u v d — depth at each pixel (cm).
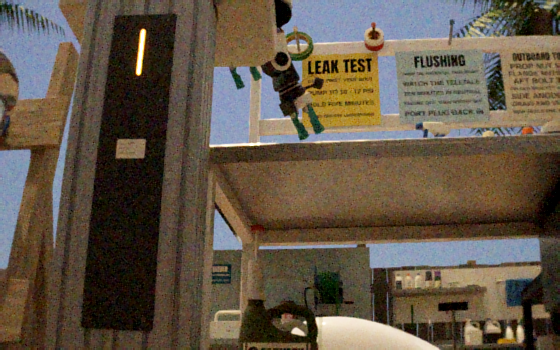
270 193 188.5
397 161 165.4
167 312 100.8
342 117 232.7
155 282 102.5
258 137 234.7
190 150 109.7
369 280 683.9
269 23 138.2
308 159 157.5
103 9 120.1
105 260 103.8
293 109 175.9
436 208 198.4
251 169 172.1
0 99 189.3
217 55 150.3
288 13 149.3
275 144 159.9
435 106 229.5
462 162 165.2
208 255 154.9
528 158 161.9
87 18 119.6
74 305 101.8
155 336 99.7
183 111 112.2
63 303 102.5
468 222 211.0
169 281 102.5
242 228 203.6
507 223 210.1
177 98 113.1
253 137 234.4
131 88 113.9
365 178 176.5
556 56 229.8
